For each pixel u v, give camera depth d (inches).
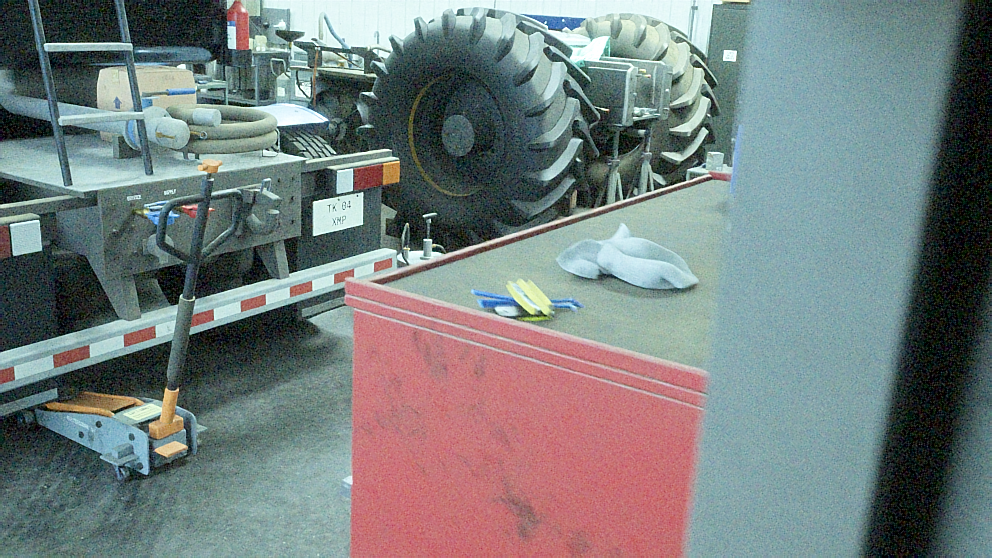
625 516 47.64
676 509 45.92
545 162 250.72
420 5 482.63
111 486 139.57
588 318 52.85
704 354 48.34
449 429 52.94
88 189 134.69
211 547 125.91
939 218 22.98
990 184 22.78
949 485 24.75
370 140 280.07
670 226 76.17
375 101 275.08
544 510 50.41
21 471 142.34
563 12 439.24
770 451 23.18
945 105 19.61
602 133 302.57
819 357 22.02
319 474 146.36
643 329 51.56
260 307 163.82
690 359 47.54
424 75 265.69
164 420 141.83
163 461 142.52
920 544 25.48
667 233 73.75
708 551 24.71
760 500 23.60
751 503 23.75
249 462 148.82
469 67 255.26
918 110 19.78
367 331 54.87
